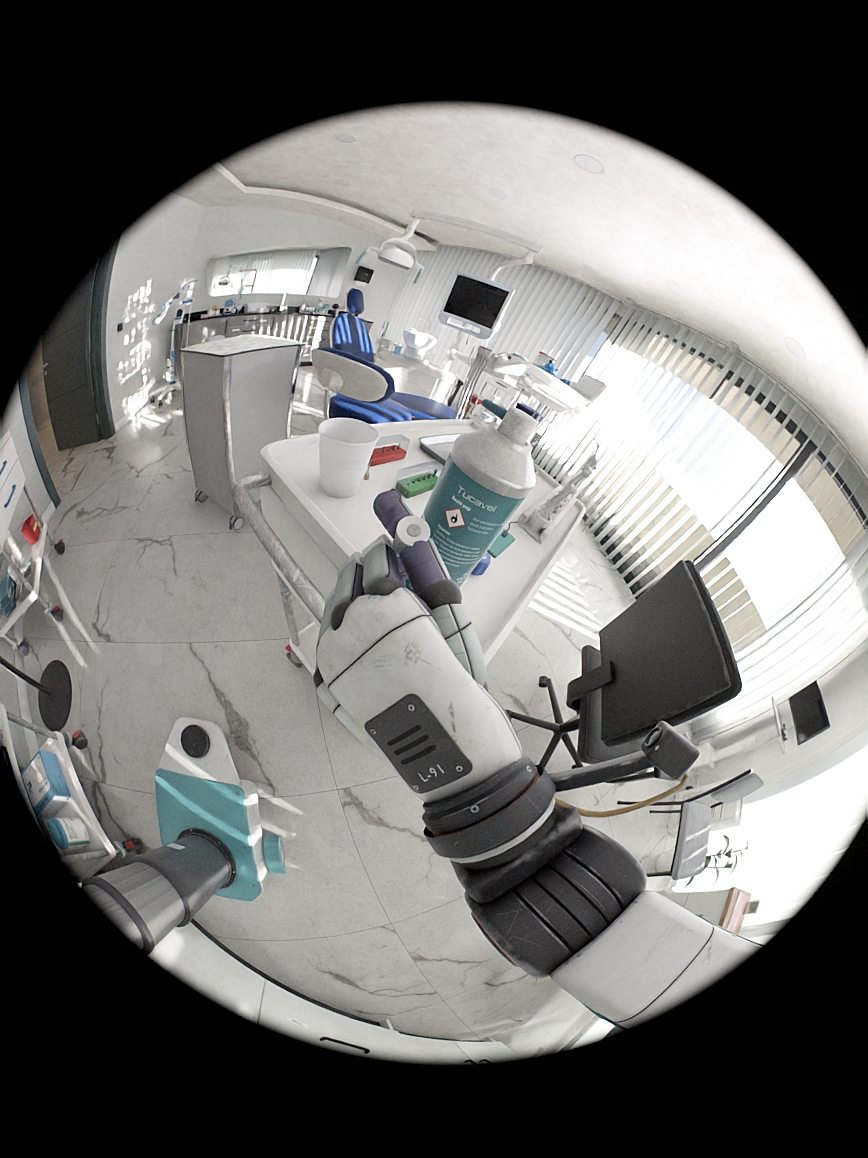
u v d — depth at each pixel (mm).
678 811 829
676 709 412
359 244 1727
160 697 555
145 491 895
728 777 1000
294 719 793
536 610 1647
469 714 96
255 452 943
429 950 353
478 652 115
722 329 752
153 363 1008
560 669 1440
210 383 563
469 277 1083
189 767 391
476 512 175
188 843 213
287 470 299
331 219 1064
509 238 716
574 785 92
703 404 1386
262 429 898
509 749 97
